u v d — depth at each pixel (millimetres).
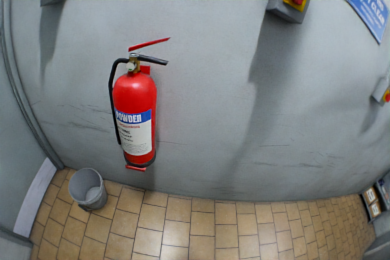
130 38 377
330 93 457
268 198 1222
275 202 1291
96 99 543
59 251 528
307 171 894
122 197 1035
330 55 345
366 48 253
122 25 341
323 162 817
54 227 635
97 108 577
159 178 985
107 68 447
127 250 758
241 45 391
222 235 993
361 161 830
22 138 526
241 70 453
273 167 849
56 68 408
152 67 456
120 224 879
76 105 560
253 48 393
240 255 883
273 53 395
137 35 372
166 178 978
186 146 734
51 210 712
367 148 696
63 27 290
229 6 305
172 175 943
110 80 377
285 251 915
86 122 639
